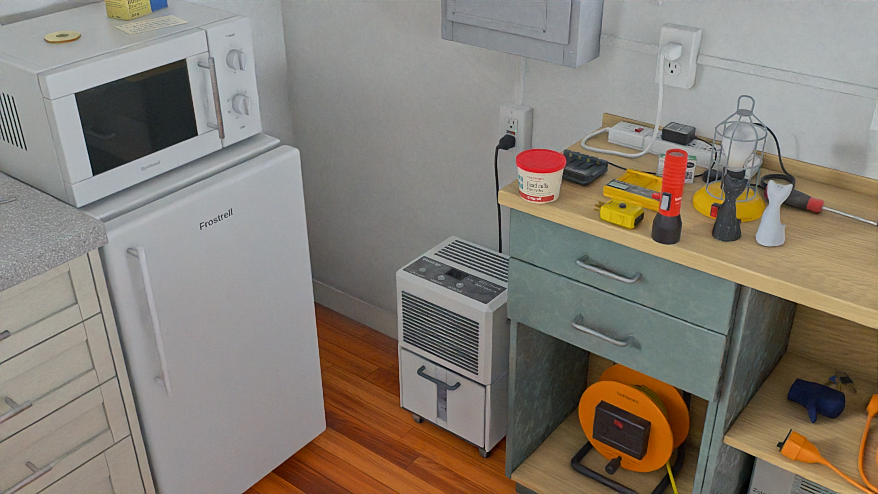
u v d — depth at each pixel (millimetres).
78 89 1580
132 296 1691
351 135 2506
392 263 2622
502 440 2352
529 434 2110
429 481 2226
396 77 2308
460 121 2234
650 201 1613
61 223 1494
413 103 2308
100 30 1755
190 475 1971
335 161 2595
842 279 1411
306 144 2645
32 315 1496
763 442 1656
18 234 1463
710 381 1603
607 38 1871
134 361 1746
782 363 1862
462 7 1955
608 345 1719
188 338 1839
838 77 1625
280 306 2036
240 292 1919
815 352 1859
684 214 1606
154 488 1929
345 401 2496
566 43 1829
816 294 1380
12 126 1681
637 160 1810
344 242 2722
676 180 1458
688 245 1509
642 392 1939
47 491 1623
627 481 2070
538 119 2082
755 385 1761
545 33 1850
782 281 1409
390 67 2307
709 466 1711
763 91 1722
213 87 1766
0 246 1429
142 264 1633
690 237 1533
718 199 1595
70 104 1577
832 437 1666
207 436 1976
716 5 1711
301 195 1978
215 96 1775
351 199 2619
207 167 1838
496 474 2244
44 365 1545
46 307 1513
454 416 2246
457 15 1973
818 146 1699
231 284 1890
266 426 2129
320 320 2842
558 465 2118
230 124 1882
